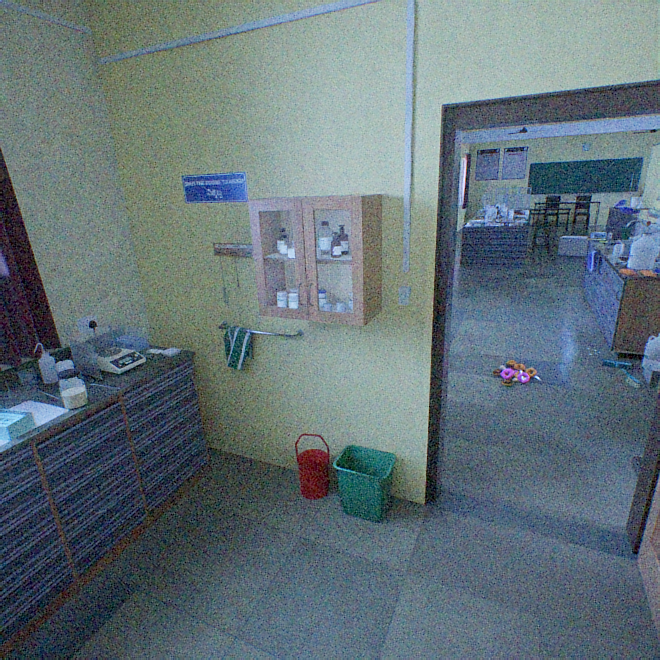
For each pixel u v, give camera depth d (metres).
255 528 2.419
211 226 2.542
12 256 2.054
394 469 2.554
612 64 1.555
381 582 2.058
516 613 1.884
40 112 2.246
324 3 1.892
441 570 2.108
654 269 4.396
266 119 2.181
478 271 8.921
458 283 7.958
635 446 2.997
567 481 2.683
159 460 2.476
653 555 1.893
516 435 3.185
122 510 2.268
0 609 1.748
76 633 1.880
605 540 2.239
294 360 2.605
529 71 1.664
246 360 2.769
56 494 1.919
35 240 2.289
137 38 2.343
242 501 2.633
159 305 2.943
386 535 2.332
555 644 1.752
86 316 2.600
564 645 1.747
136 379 2.271
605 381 3.955
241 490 2.729
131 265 2.866
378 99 1.926
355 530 2.374
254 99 2.173
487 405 3.625
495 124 1.841
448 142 1.899
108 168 2.638
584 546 2.209
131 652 1.792
